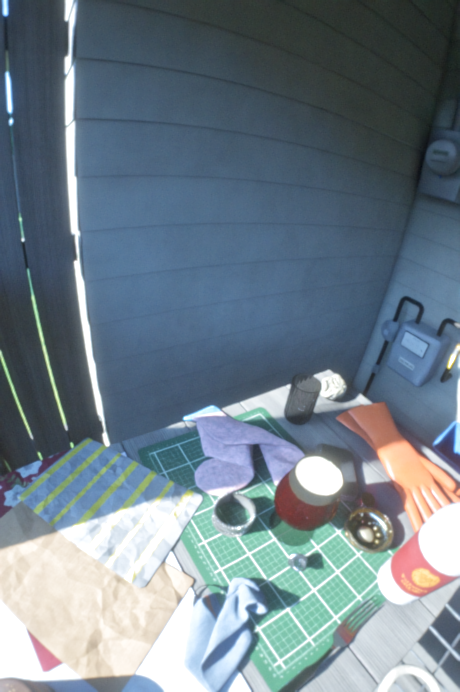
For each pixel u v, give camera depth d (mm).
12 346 874
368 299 1724
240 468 555
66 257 835
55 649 280
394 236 1559
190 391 1353
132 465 545
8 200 673
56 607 324
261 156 945
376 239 1486
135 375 1157
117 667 277
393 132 1160
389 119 1111
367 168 1204
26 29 481
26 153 638
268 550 433
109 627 315
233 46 701
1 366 884
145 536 434
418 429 1773
